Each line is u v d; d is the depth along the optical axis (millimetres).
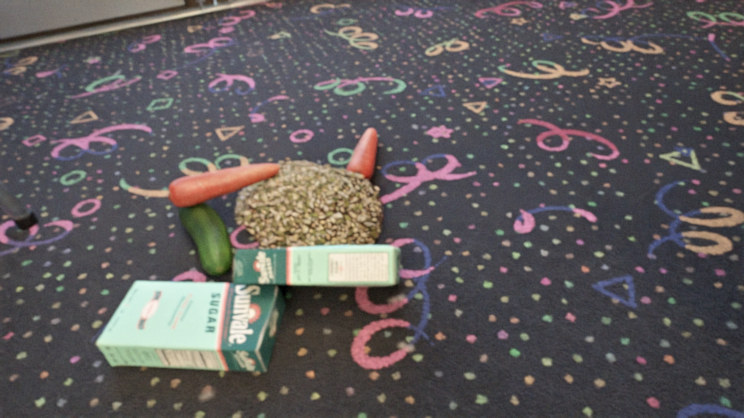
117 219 737
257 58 1222
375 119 915
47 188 824
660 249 592
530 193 700
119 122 1003
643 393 450
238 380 499
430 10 1407
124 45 1404
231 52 1274
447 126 871
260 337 494
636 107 868
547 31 1198
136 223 725
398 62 1122
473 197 705
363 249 512
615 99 898
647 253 588
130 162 869
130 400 491
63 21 1500
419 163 786
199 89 1100
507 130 843
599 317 522
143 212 745
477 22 1292
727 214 630
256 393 486
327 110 961
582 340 501
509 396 460
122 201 774
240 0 1658
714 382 452
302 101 1003
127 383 507
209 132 932
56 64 1326
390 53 1170
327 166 802
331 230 627
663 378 460
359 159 734
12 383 518
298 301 577
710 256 576
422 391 472
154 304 534
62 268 659
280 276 517
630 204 662
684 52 1035
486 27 1256
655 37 1112
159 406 483
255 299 535
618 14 1252
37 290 629
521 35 1191
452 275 589
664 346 487
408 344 517
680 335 495
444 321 536
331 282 511
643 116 842
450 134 849
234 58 1237
